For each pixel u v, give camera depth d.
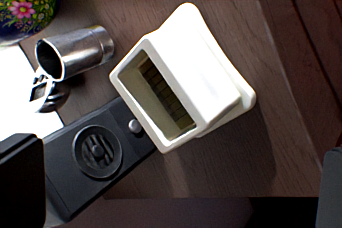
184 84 0.282
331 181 0.096
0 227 0.081
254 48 0.306
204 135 0.387
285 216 0.877
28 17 0.388
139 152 0.410
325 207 0.099
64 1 0.433
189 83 0.286
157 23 0.359
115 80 0.328
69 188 0.336
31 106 0.479
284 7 0.358
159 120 0.335
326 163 0.099
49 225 0.355
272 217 0.896
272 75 0.306
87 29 0.395
